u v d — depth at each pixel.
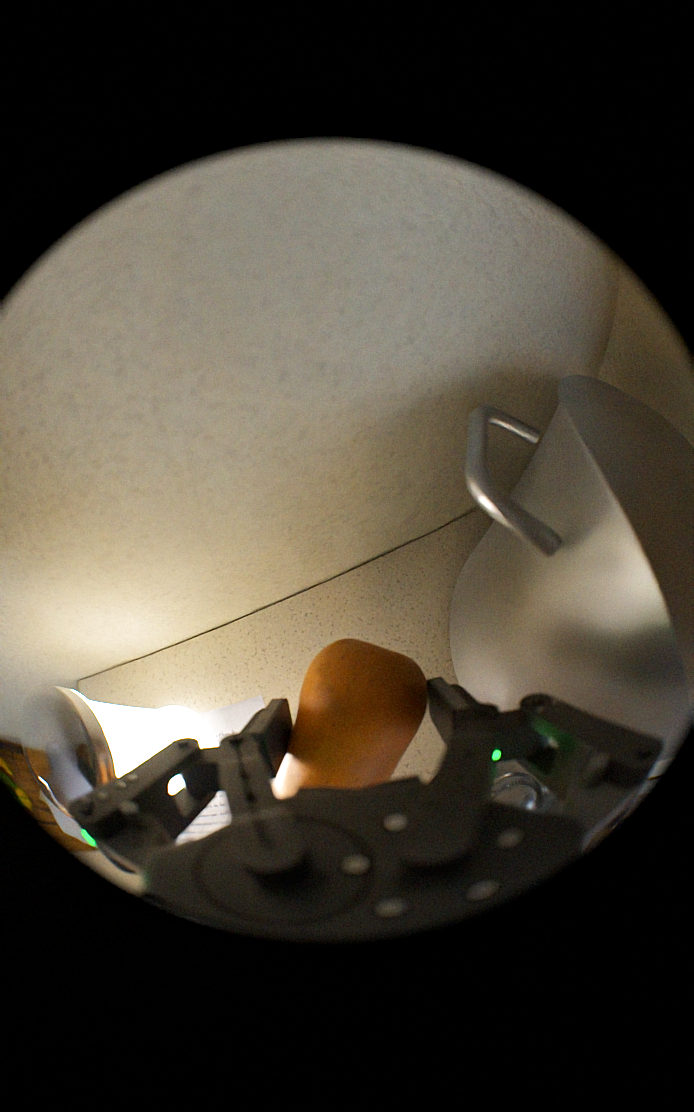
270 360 0.083
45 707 0.061
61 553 0.094
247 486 0.124
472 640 0.150
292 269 0.058
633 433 0.055
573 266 0.060
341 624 0.218
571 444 0.072
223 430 0.096
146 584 0.141
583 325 0.108
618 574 0.050
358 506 0.176
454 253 0.063
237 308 0.063
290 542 0.174
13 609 0.092
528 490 0.110
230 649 0.210
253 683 0.195
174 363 0.068
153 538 0.119
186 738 0.071
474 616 0.151
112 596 0.134
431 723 0.169
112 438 0.075
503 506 0.077
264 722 0.090
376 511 0.190
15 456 0.053
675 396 0.078
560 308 0.093
